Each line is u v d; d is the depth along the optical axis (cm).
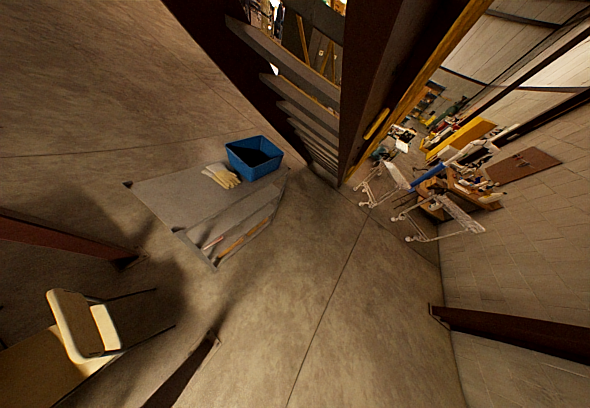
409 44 35.3
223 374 128.2
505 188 323.9
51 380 86.4
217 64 87.8
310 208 270.4
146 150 227.1
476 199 311.6
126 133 233.3
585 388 152.6
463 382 187.9
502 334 188.1
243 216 125.2
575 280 188.6
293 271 193.0
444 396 175.9
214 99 377.7
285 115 162.1
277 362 141.4
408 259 277.2
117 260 137.3
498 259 239.9
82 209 163.7
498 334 190.8
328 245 235.6
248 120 377.6
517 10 905.7
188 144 261.7
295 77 72.4
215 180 97.1
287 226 230.7
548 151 329.5
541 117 397.0
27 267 134.9
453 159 370.1
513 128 421.8
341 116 31.0
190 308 142.5
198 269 161.1
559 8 872.4
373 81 18.6
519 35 926.8
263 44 77.7
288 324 159.3
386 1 12.5
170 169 221.3
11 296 126.4
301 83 72.1
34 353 89.2
